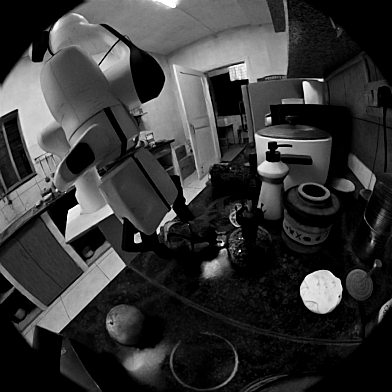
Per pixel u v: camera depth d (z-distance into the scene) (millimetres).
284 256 231
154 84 194
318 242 195
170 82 2758
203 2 871
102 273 1237
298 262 210
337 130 386
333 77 394
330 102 540
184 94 2058
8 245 565
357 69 180
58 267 993
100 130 129
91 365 74
